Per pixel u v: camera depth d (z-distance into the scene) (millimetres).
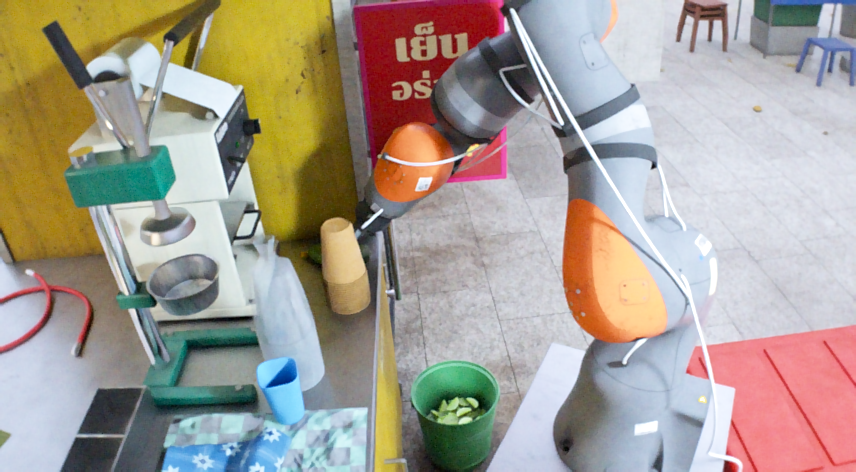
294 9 1182
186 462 891
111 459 940
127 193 877
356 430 980
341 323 1205
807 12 4825
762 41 5084
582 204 864
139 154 870
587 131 860
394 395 1525
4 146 1301
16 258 1467
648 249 820
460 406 1908
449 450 1787
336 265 1175
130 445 918
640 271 814
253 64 1238
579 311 856
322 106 1293
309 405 1031
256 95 1273
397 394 1631
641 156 845
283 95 1276
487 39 993
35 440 977
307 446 956
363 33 1214
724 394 1146
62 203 1388
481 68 972
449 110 1018
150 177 865
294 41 1217
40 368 1132
